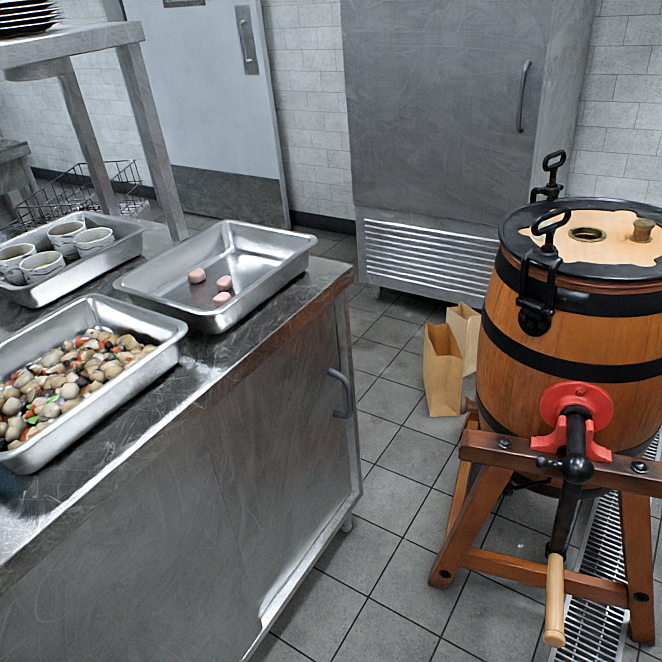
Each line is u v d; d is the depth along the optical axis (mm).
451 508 1480
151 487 794
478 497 1158
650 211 1112
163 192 1207
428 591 1397
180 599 921
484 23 1673
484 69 1742
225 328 917
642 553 1089
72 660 746
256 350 892
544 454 1048
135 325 908
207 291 1059
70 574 705
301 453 1202
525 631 1295
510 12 1621
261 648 1316
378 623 1341
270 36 2840
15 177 2521
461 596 1379
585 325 964
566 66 1882
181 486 850
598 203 1168
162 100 3342
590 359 988
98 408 744
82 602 735
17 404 763
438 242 2181
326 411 1254
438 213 2101
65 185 4569
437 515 1582
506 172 1876
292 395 1108
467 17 1690
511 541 1493
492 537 1508
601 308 942
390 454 1791
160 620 889
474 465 1723
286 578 1292
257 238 1149
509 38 1658
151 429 748
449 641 1292
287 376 1074
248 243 1169
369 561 1481
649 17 1968
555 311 983
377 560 1481
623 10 1998
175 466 827
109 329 956
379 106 2003
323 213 3268
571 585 1238
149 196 4095
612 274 921
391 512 1605
